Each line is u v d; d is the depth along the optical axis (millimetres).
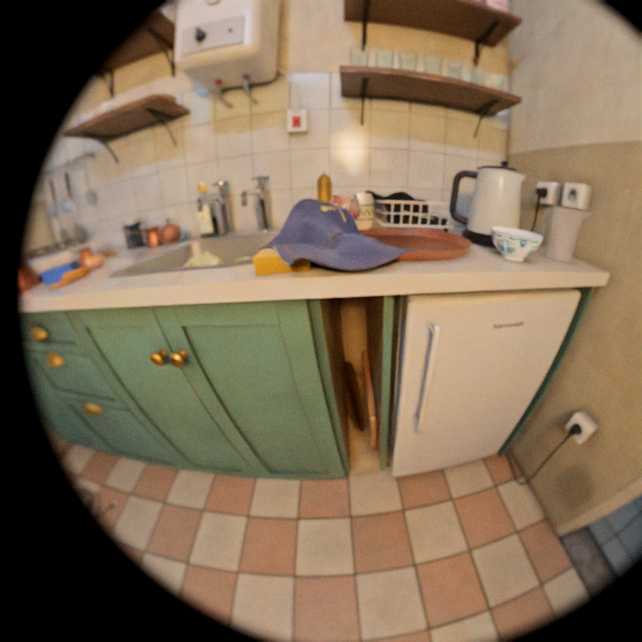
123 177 577
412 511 645
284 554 472
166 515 468
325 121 676
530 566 413
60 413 395
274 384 442
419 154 778
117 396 391
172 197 674
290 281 322
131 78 415
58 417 406
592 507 396
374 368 699
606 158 401
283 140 681
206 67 387
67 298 243
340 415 585
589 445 468
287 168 729
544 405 681
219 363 400
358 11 461
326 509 639
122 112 370
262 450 557
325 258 343
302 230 460
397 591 398
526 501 626
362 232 600
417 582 422
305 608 332
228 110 587
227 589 328
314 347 408
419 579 429
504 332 470
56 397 357
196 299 307
